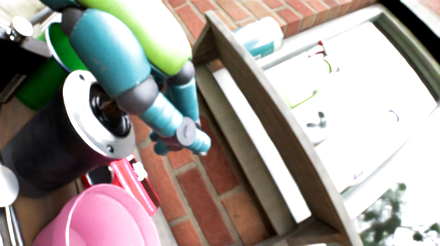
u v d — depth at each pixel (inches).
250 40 12.24
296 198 16.31
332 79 58.47
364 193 14.62
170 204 15.57
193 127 4.10
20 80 4.83
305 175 10.33
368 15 20.77
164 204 15.66
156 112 3.30
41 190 4.73
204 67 17.56
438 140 16.15
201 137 4.36
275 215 12.45
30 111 6.56
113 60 2.41
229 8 21.47
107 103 5.13
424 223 24.98
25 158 3.97
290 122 9.45
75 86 4.33
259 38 12.24
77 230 5.97
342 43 24.74
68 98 3.84
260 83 10.55
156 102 3.26
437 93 16.70
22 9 35.41
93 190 5.14
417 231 24.94
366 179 16.18
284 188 16.88
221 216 14.45
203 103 17.92
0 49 3.20
